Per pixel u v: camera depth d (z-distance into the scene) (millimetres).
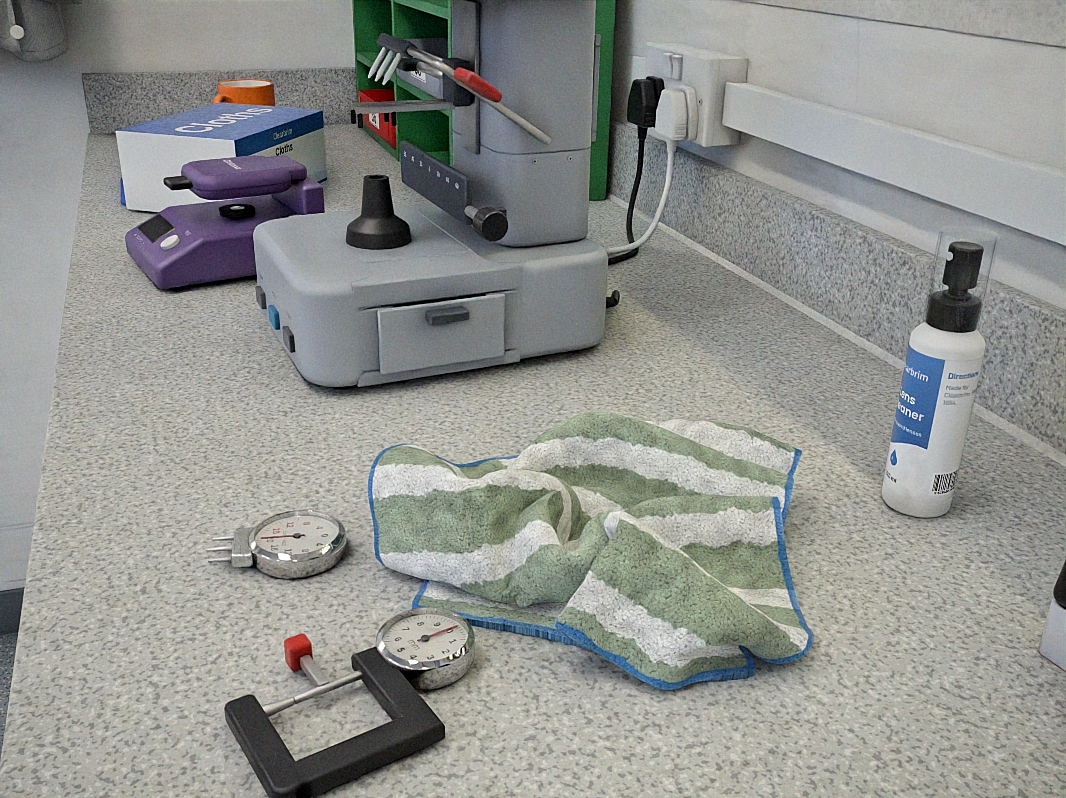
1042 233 668
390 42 761
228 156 1135
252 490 626
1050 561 574
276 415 721
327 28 1687
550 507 523
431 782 417
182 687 466
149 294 943
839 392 777
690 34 1111
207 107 1311
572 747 437
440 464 536
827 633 511
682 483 582
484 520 511
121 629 502
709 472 583
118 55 1599
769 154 997
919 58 790
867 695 470
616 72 1295
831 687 475
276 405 735
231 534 581
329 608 521
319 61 1704
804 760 433
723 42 1050
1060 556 579
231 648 491
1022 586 551
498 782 418
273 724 445
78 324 871
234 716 433
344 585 539
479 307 759
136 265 1020
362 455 670
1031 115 696
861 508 622
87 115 1618
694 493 579
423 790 413
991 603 537
